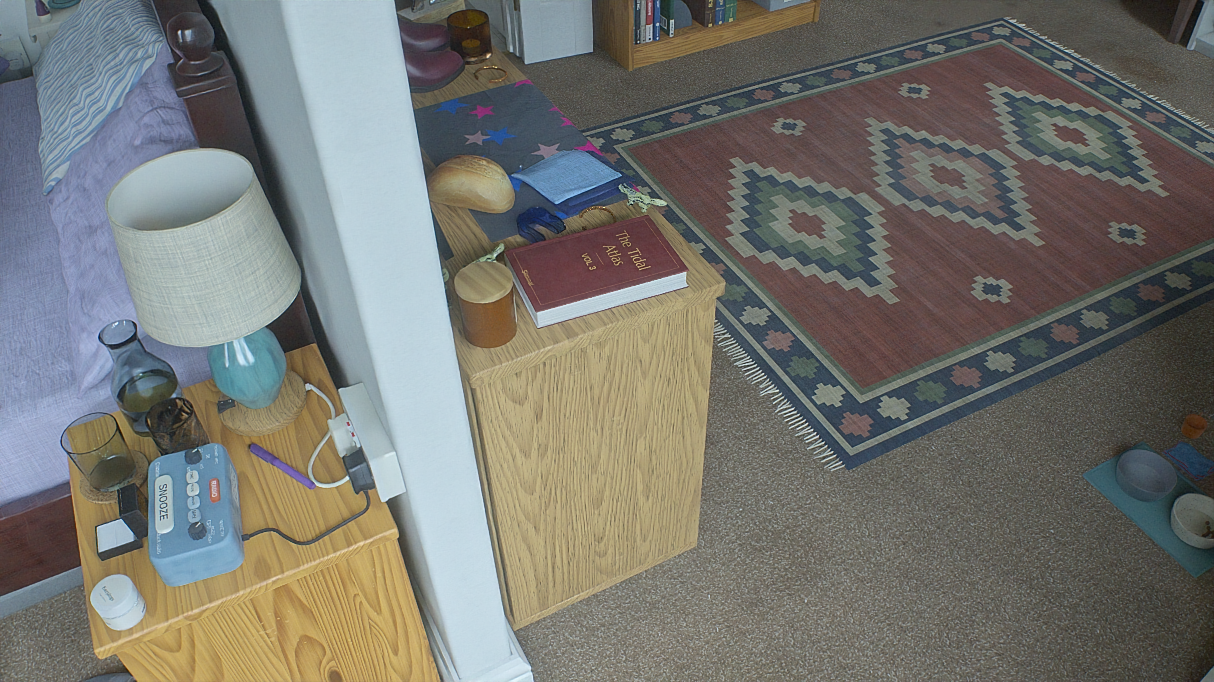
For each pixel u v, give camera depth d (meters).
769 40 3.674
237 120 1.333
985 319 2.472
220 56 1.303
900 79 3.419
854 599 1.886
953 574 1.921
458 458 1.249
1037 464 2.123
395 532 1.285
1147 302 2.509
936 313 2.493
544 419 1.410
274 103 1.113
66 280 1.727
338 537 1.274
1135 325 2.444
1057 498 2.053
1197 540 1.920
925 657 1.790
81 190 1.768
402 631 1.458
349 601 1.350
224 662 1.302
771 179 2.962
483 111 1.773
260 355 1.347
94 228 1.699
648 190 2.931
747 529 2.015
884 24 3.765
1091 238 2.717
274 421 1.406
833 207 2.847
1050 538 1.978
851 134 3.150
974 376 2.322
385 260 1.000
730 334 2.452
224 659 1.298
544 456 1.464
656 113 3.271
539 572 1.659
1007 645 1.802
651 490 1.667
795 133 3.159
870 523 2.019
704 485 2.103
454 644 1.524
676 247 1.461
